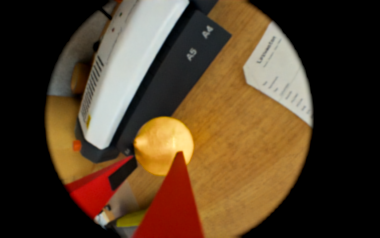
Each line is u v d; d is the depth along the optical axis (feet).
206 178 0.459
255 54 0.363
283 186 0.311
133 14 0.358
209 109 0.456
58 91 1.218
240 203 0.384
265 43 0.343
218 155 0.435
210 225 0.442
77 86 1.009
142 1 0.336
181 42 0.431
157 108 0.544
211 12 0.446
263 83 0.353
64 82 1.210
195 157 0.487
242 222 0.372
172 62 0.463
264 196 0.342
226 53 0.418
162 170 0.329
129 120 0.598
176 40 0.432
